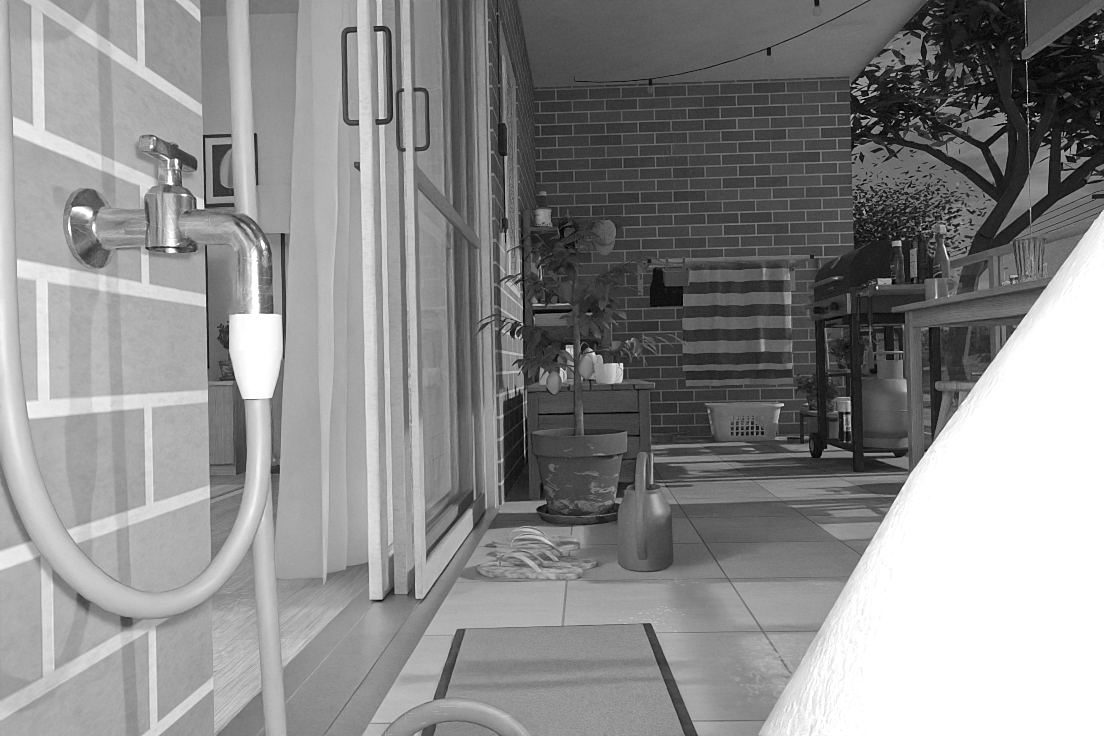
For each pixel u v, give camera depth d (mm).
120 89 601
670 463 4342
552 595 1885
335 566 2015
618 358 2756
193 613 692
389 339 1912
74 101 546
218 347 4690
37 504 422
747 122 5884
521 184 4511
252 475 546
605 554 2283
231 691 1358
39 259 507
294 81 4685
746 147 5883
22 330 490
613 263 5911
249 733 1189
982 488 69
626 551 2099
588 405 3281
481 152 3094
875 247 3839
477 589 1951
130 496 601
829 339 5851
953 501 71
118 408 589
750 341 5418
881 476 3679
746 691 1309
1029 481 65
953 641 64
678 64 5551
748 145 5882
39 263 507
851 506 2943
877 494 3191
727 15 4787
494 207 3131
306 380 2078
